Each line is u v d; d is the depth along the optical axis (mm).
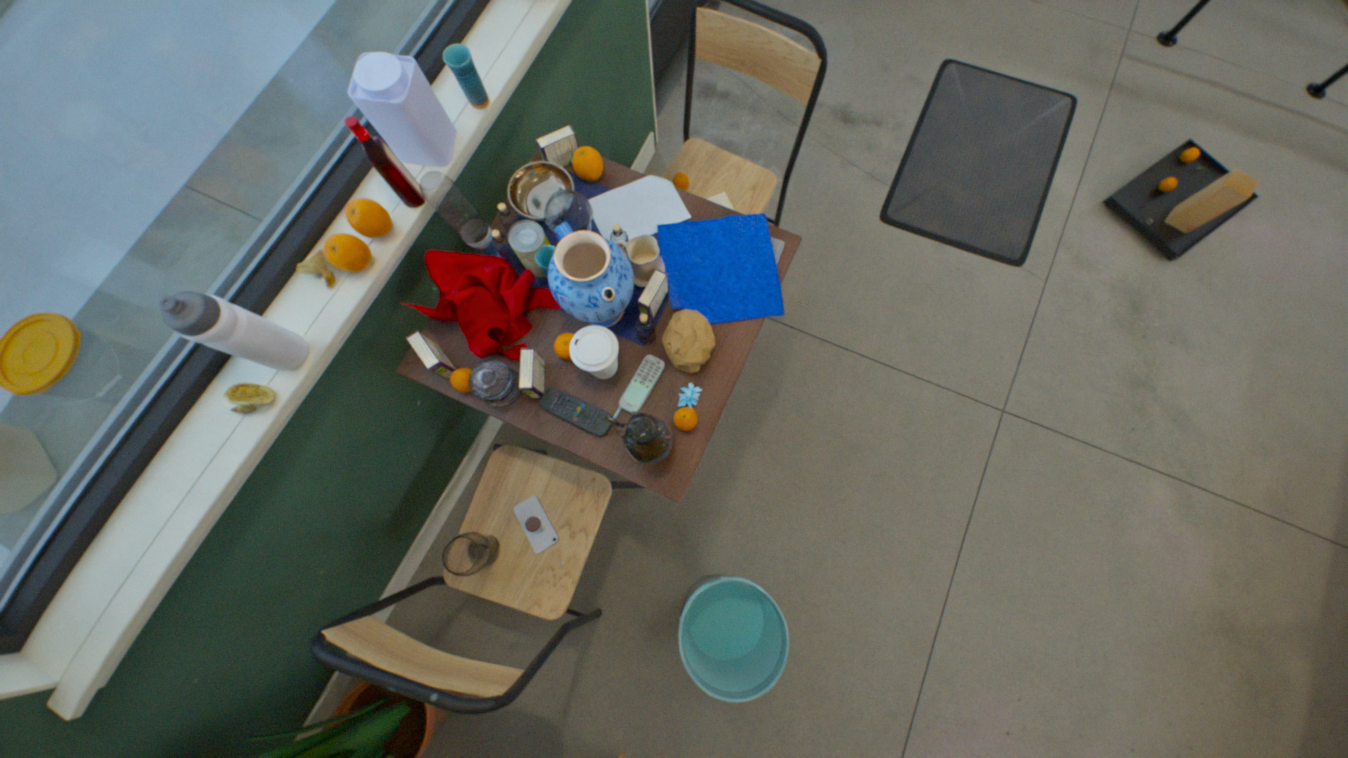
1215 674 1494
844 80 2078
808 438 1684
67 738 763
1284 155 1961
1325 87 2001
